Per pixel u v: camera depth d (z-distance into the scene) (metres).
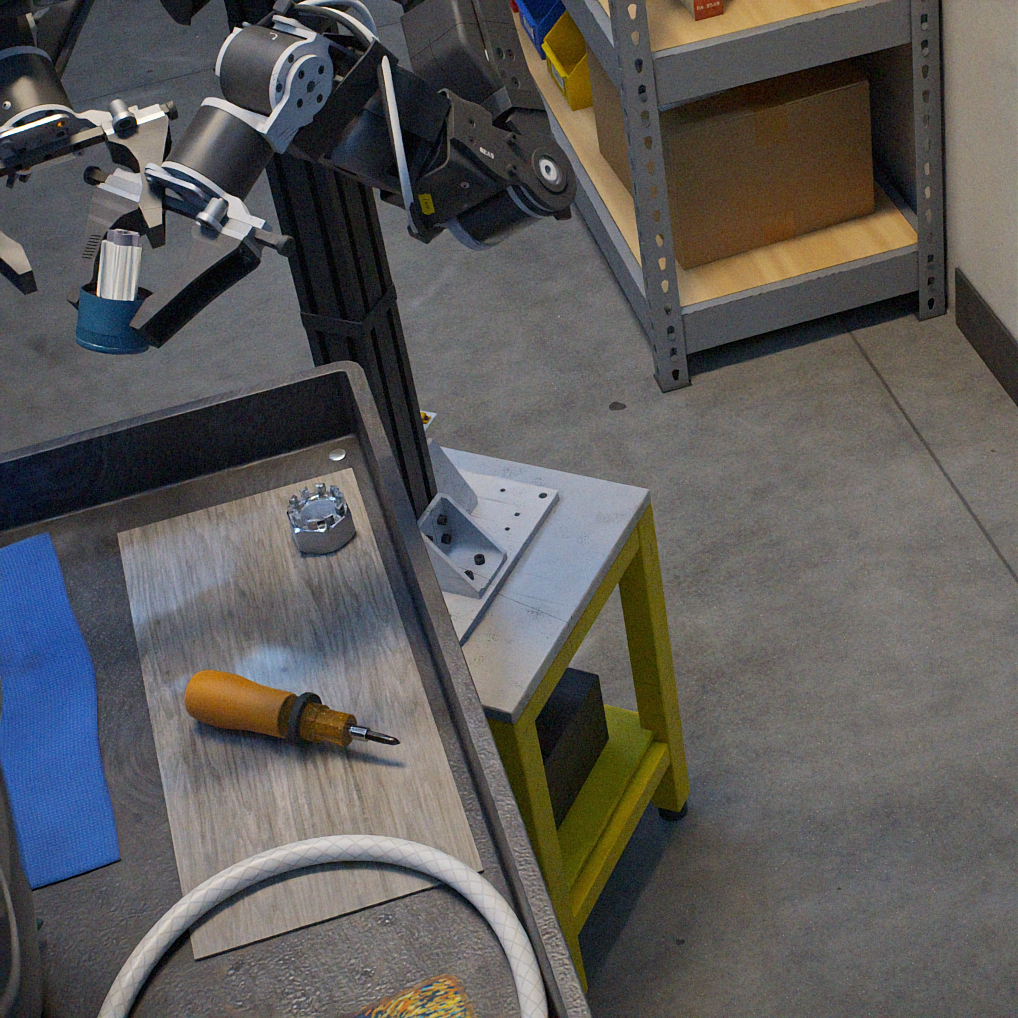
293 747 1.489
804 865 2.344
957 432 2.884
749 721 2.517
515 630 1.996
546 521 2.110
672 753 2.335
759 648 2.608
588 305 3.197
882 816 2.386
